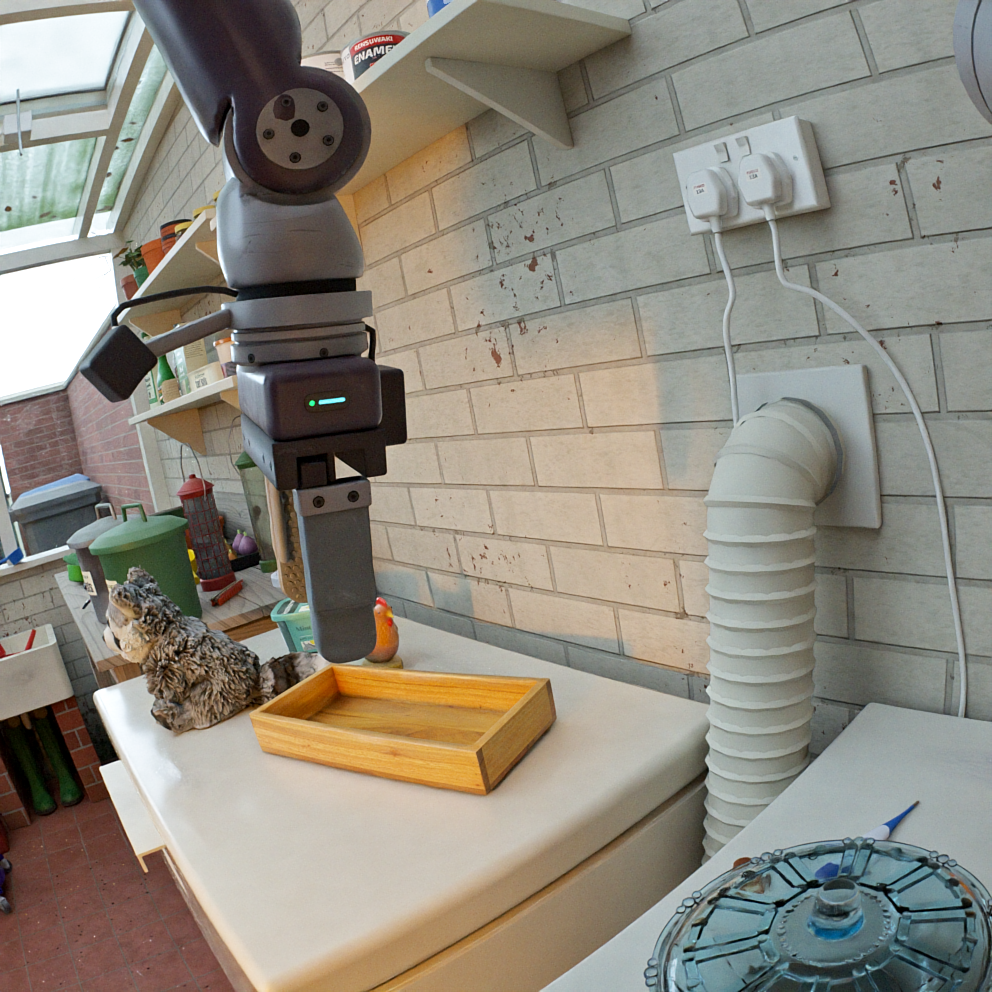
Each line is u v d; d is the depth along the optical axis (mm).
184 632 901
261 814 664
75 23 1426
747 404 708
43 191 2182
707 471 784
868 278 581
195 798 706
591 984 392
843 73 530
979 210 478
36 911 1604
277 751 784
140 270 1934
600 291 836
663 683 914
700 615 840
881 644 655
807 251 621
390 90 755
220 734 865
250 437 347
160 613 891
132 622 854
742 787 607
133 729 905
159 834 657
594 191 800
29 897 1672
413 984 489
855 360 614
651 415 826
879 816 480
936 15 439
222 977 1387
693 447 791
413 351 1167
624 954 414
